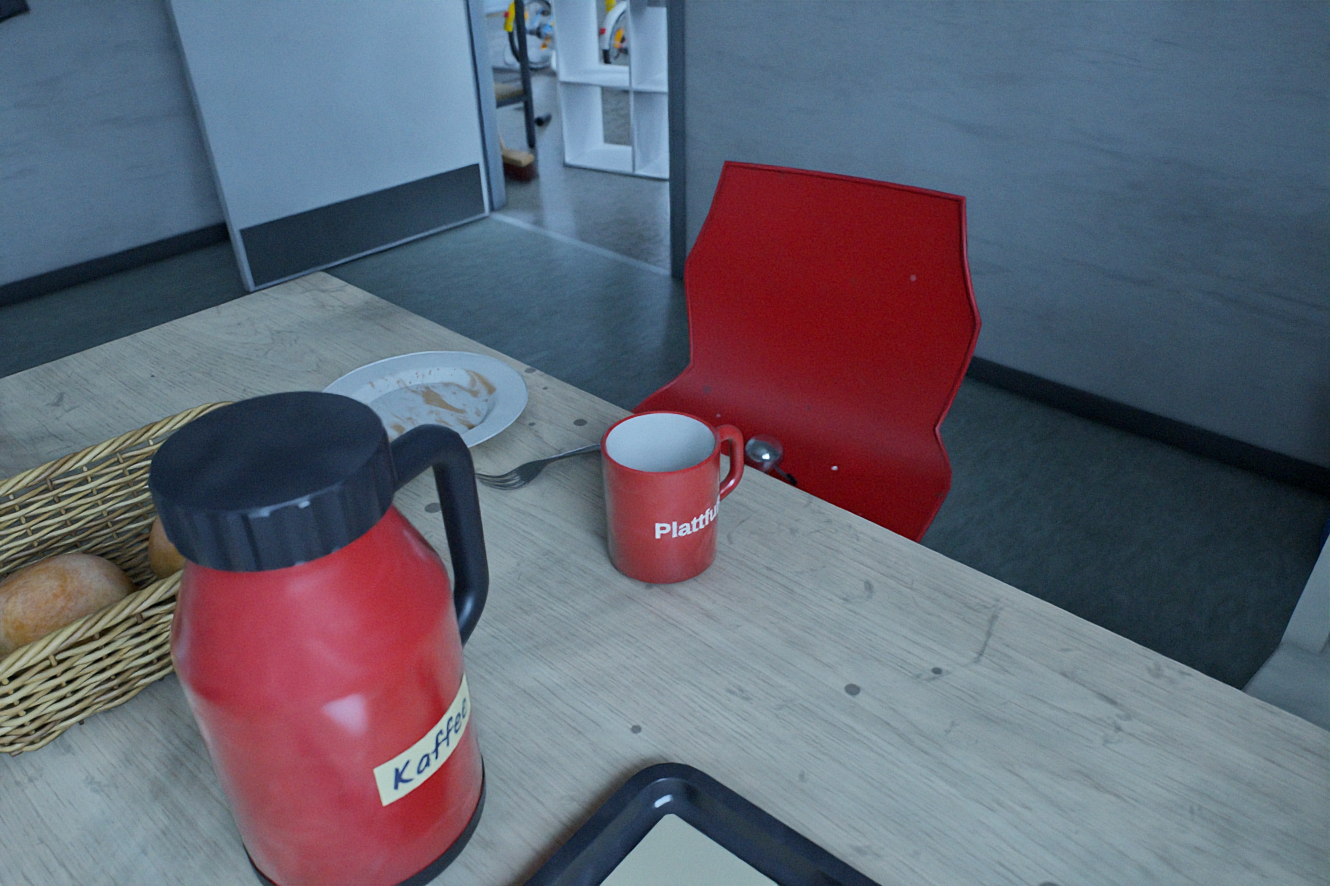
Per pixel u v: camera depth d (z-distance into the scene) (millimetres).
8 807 549
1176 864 503
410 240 3311
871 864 506
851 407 1376
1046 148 2102
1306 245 1857
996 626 649
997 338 2367
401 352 999
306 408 434
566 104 3899
